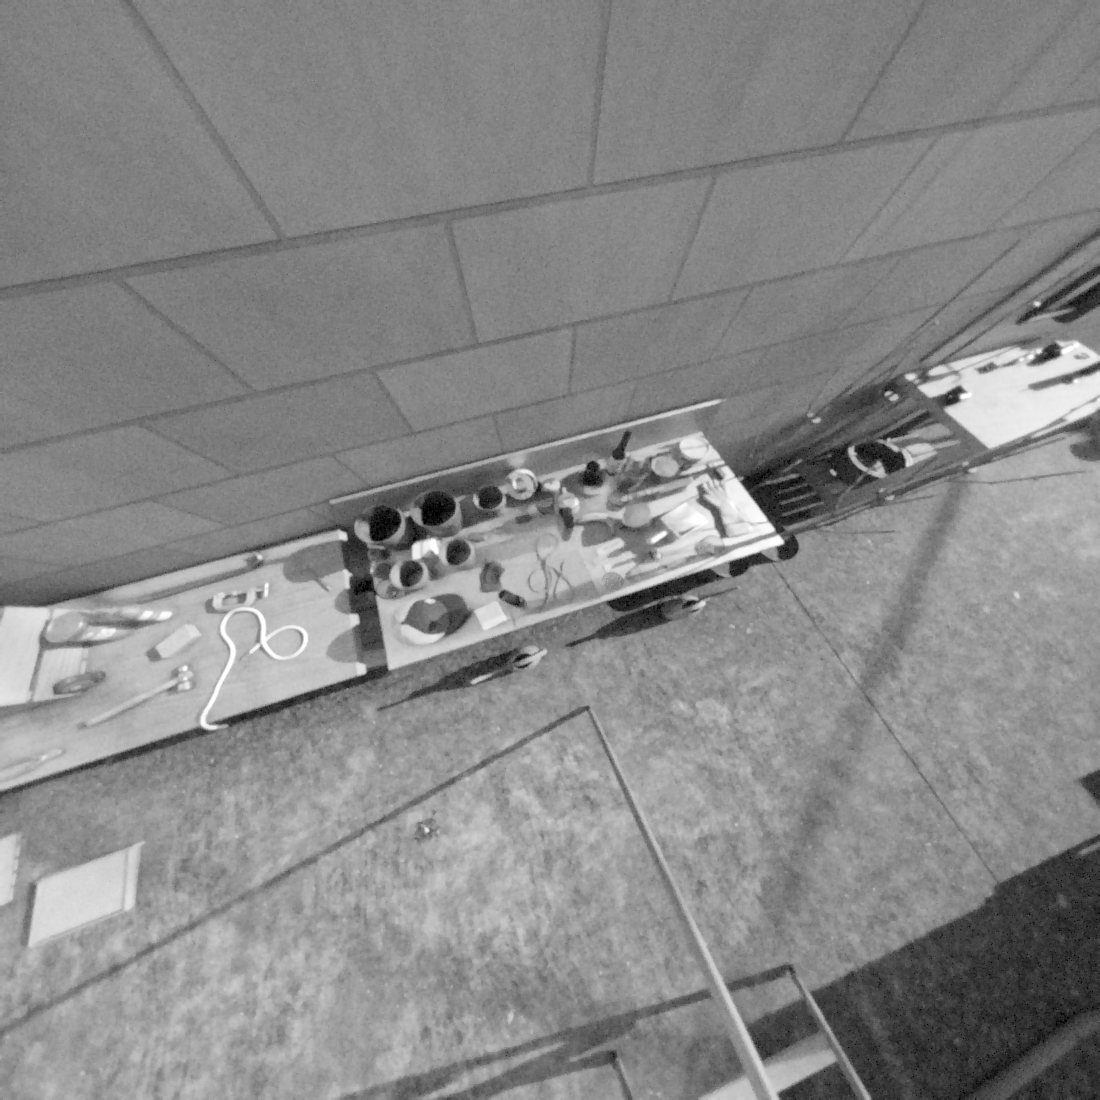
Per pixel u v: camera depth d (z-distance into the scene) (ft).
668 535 3.359
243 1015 3.918
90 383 1.545
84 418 1.686
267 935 4.194
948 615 5.702
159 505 2.438
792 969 3.940
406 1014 3.903
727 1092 3.065
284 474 2.537
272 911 4.285
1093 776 4.748
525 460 3.329
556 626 5.718
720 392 3.389
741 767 4.850
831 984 3.954
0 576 2.639
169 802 4.774
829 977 3.978
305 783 4.844
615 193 1.475
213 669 2.961
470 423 2.645
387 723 5.147
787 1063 3.128
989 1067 3.681
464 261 1.545
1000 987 3.925
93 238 1.132
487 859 4.467
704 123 1.342
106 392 1.603
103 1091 3.699
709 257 1.914
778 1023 3.834
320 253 1.356
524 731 5.077
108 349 1.442
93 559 2.802
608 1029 3.834
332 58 0.952
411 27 0.944
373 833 4.597
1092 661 5.371
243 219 1.198
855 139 1.568
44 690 2.700
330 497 3.015
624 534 3.449
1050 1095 3.597
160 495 2.347
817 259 2.168
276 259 1.331
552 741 5.018
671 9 1.053
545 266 1.679
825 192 1.764
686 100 1.262
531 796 4.743
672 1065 3.718
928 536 6.310
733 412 3.917
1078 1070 3.664
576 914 4.234
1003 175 2.002
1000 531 6.332
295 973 4.053
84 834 4.637
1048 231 2.607
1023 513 6.482
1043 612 5.700
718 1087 3.100
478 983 3.998
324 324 1.616
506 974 4.025
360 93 1.022
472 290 1.680
